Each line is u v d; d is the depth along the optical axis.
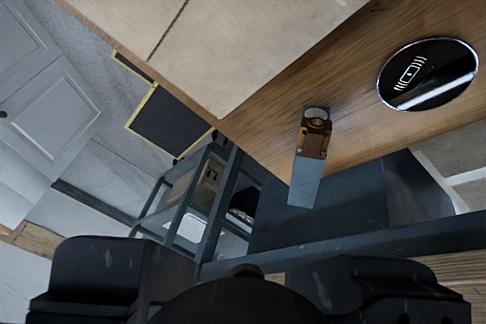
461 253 0.372
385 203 0.731
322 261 0.114
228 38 0.228
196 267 0.156
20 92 1.198
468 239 0.411
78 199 2.512
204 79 0.264
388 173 0.817
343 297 0.095
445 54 0.298
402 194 0.832
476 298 0.339
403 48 0.303
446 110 0.355
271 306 0.053
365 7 0.288
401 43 0.306
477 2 0.264
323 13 0.198
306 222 0.901
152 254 0.101
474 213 0.425
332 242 0.583
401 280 0.092
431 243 0.444
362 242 0.533
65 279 0.091
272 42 0.223
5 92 1.145
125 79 1.427
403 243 0.476
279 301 0.057
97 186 2.428
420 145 0.866
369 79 0.346
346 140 0.429
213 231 0.975
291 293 0.066
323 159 0.342
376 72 0.337
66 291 0.090
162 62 0.260
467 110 0.349
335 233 0.793
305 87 0.374
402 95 0.345
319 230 0.842
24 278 2.084
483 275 0.343
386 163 0.837
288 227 0.949
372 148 0.430
